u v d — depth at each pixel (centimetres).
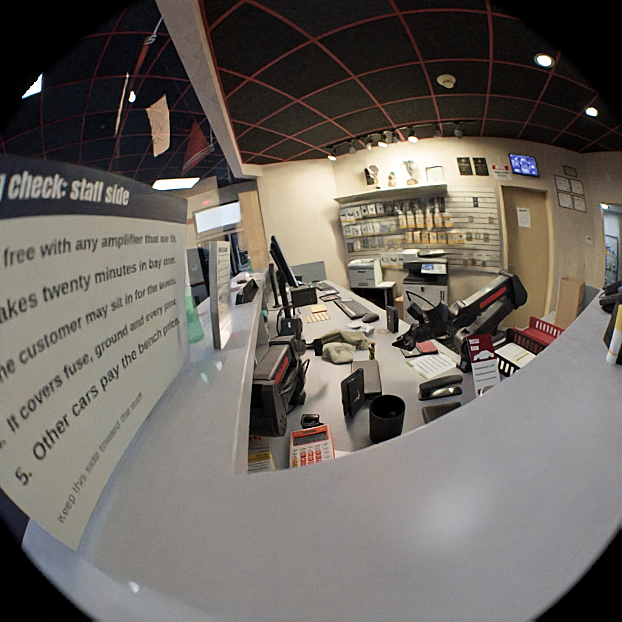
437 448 15.5
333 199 316.9
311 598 5.7
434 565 6.2
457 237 246.5
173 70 77.4
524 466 9.7
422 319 66.0
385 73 90.5
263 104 132.6
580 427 8.3
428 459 14.8
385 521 10.7
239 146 211.9
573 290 52.5
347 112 164.0
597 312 23.4
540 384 16.7
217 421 23.5
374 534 9.9
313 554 9.0
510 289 51.3
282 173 309.2
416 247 299.0
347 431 53.3
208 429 22.2
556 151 92.8
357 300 165.5
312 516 12.1
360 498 13.0
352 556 8.5
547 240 174.5
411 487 12.8
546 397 14.6
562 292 60.0
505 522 6.5
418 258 257.6
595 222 90.3
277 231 340.4
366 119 179.4
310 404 66.1
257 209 323.3
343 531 10.6
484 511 8.3
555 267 171.5
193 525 10.7
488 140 162.1
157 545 7.8
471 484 10.9
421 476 13.4
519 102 59.6
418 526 9.5
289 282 122.6
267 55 66.3
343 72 94.2
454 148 200.5
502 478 10.0
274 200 322.6
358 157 287.7
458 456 13.9
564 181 108.0
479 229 231.6
